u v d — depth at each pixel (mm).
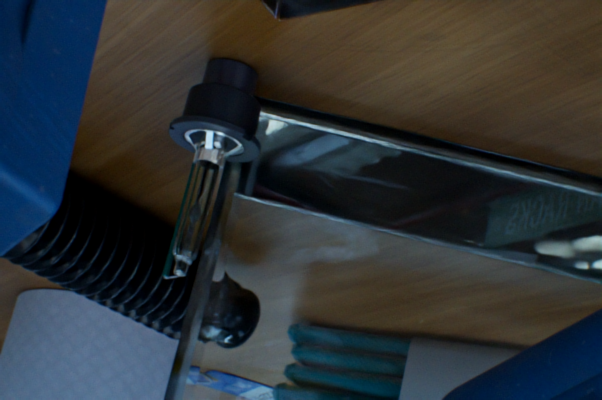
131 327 855
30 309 871
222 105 490
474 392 151
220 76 498
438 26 444
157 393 859
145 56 515
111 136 600
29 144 87
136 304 680
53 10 96
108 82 546
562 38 434
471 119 504
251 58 497
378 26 453
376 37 461
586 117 482
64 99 92
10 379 855
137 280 673
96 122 588
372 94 503
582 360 142
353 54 476
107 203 673
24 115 88
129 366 849
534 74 461
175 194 652
